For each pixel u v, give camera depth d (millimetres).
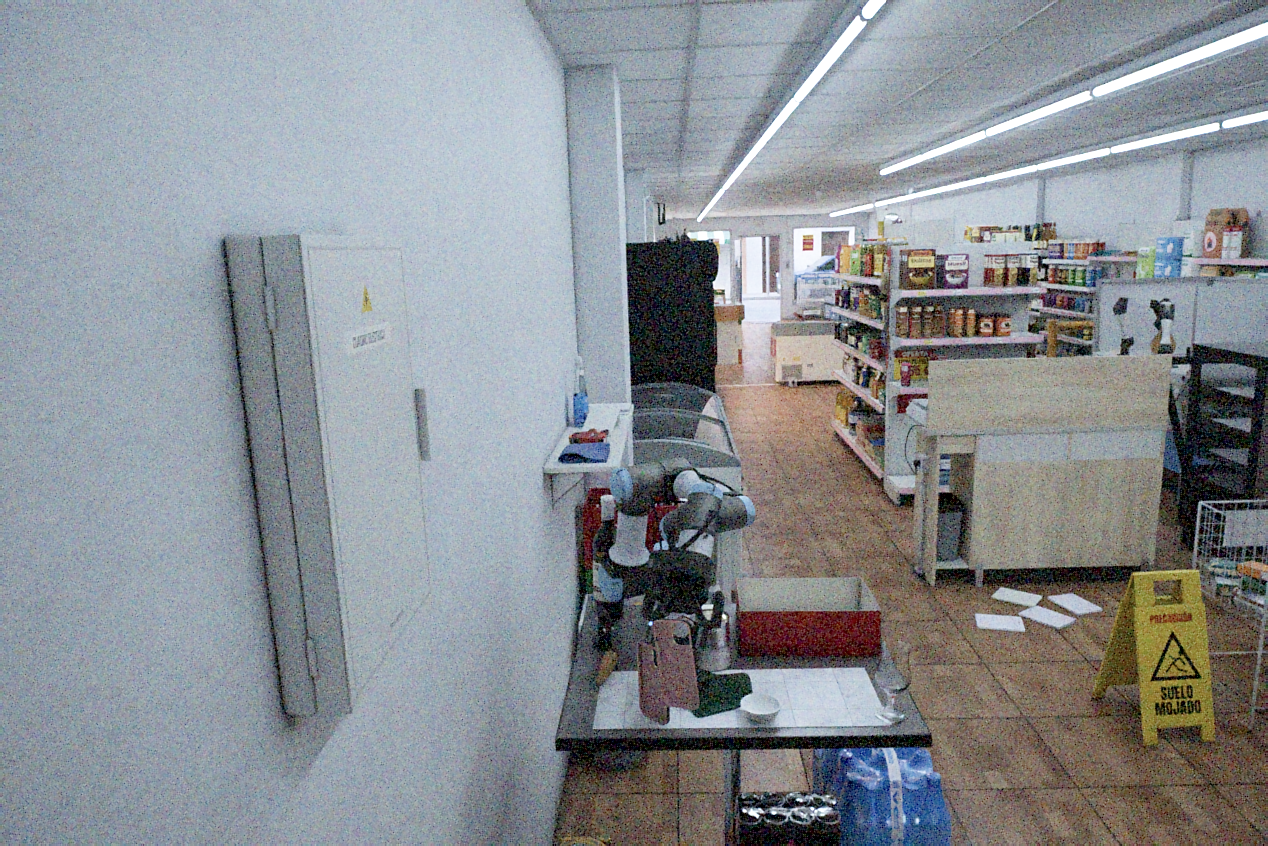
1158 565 4746
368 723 1148
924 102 4798
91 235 620
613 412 3211
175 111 731
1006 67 3875
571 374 3540
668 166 7988
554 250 3122
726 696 1662
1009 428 4408
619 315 3751
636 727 1590
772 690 1705
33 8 563
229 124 822
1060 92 4485
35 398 560
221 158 806
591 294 3738
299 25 985
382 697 1205
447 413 1596
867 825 1893
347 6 1137
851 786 1900
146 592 674
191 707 732
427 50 1518
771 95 4424
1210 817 2665
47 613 565
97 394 623
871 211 20679
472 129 1857
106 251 636
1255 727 3142
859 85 4227
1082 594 4404
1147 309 6800
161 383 703
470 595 1733
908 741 1535
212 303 785
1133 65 3752
